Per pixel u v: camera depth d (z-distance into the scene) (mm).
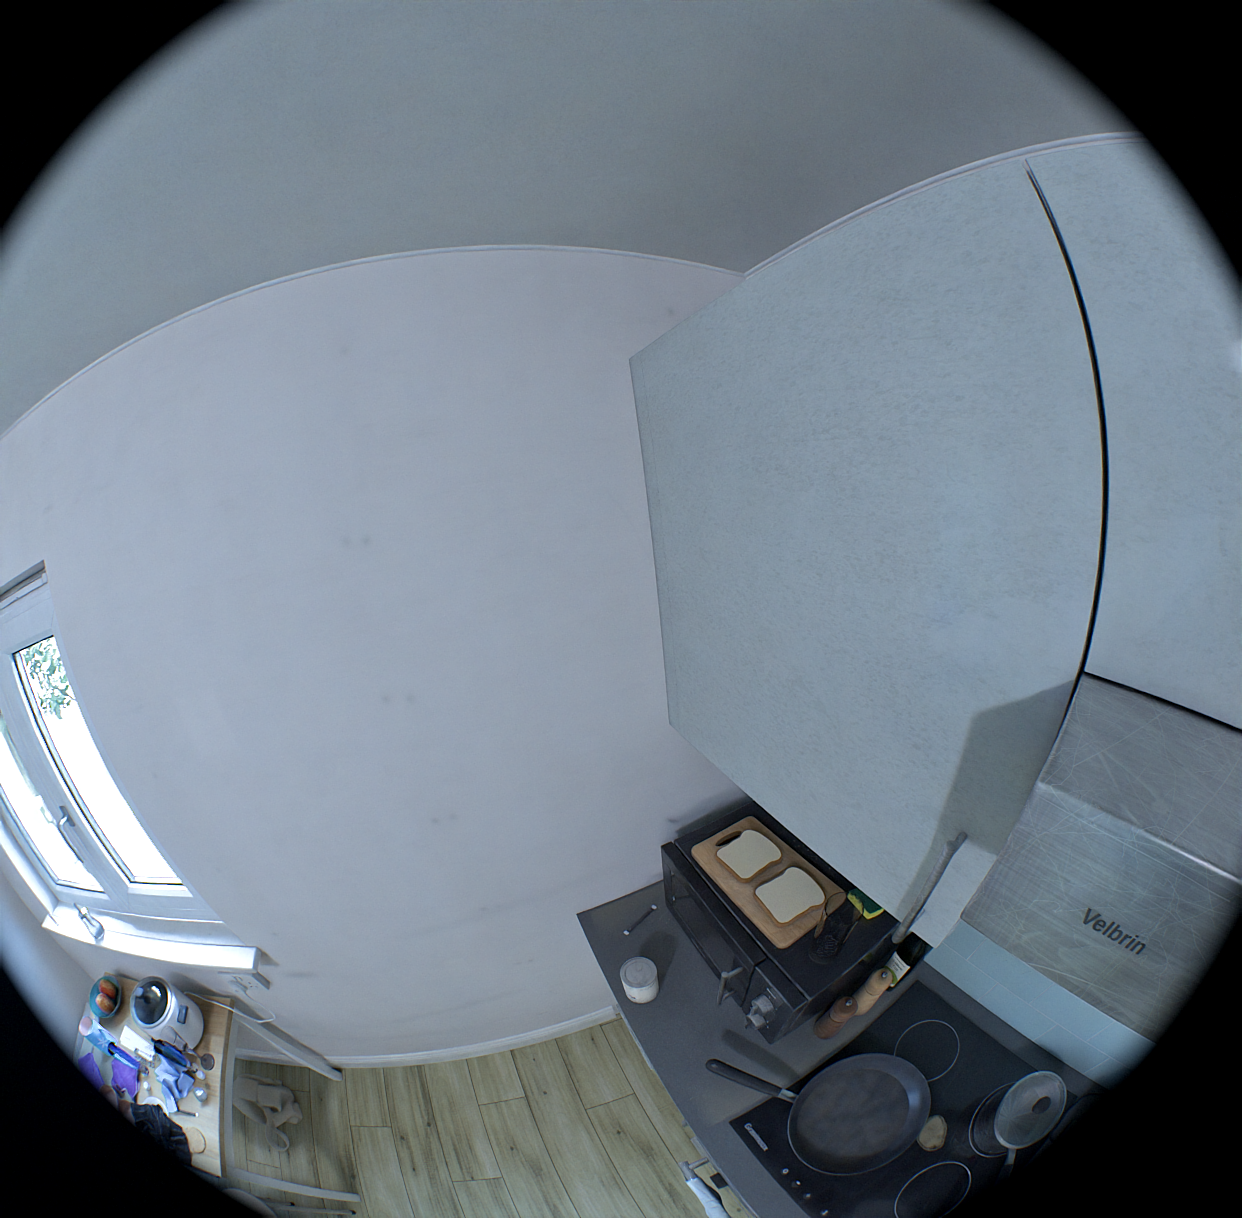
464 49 122
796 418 363
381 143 221
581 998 993
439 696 645
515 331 569
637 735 811
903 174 272
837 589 369
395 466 550
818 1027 432
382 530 562
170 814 452
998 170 82
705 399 488
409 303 496
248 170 160
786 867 647
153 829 430
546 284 566
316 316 442
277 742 544
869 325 251
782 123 241
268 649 519
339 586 551
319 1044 649
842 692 383
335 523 532
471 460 592
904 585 294
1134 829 51
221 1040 320
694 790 911
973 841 231
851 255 233
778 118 233
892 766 326
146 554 397
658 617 772
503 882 768
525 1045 959
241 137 110
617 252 587
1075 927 61
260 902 551
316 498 512
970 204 120
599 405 648
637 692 788
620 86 203
